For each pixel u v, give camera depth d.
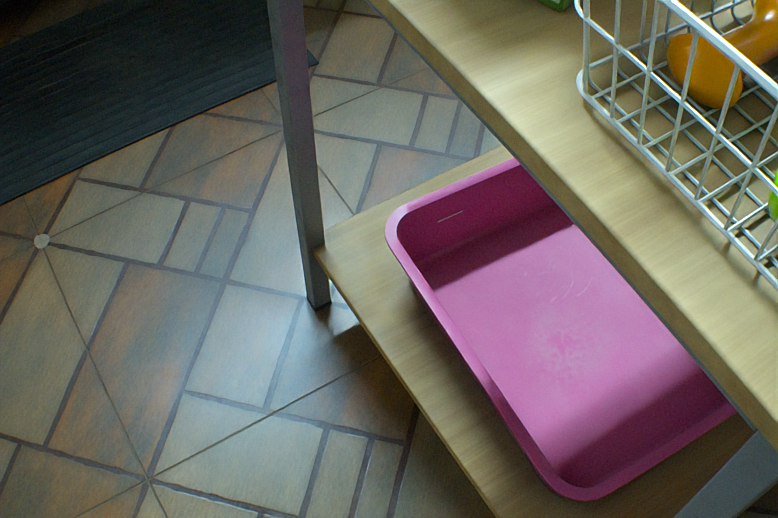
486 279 1.174
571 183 0.486
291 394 1.261
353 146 1.540
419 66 1.665
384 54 1.683
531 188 1.208
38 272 1.374
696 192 0.461
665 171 0.478
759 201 0.479
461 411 1.066
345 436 1.225
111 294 1.353
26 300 1.342
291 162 1.058
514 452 1.036
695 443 1.043
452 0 0.578
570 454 1.031
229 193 1.474
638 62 0.441
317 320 1.334
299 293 1.361
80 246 1.406
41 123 1.562
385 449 1.215
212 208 1.455
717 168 0.496
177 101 1.596
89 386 1.258
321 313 1.341
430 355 1.111
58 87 1.619
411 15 0.568
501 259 1.194
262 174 1.500
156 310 1.337
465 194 1.144
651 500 1.000
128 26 1.726
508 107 0.519
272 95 1.613
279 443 1.216
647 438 1.043
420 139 1.553
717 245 0.463
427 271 1.180
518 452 1.036
